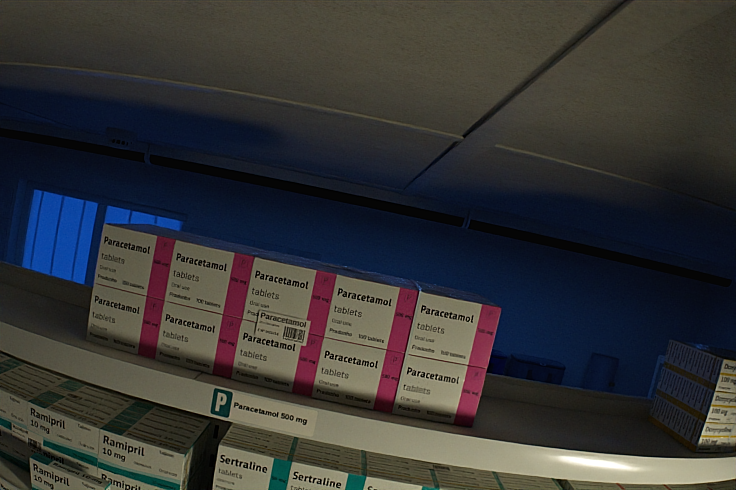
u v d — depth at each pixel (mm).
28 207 3626
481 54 446
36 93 1170
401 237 3527
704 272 2197
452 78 534
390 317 716
